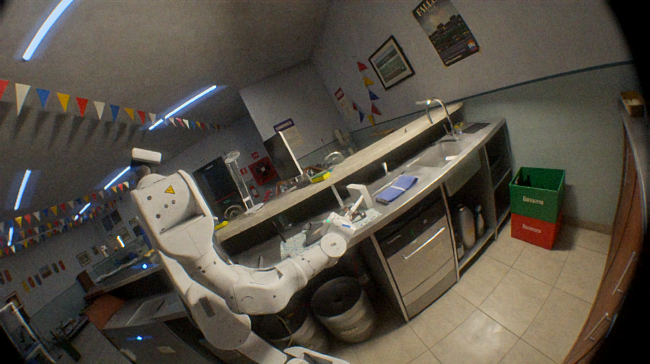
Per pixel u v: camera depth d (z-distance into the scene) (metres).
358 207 1.063
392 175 1.245
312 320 1.049
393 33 1.600
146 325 0.691
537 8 0.284
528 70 0.598
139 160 0.448
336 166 1.404
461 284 0.950
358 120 3.503
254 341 0.501
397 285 0.897
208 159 5.775
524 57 0.580
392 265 0.880
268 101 3.915
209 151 5.767
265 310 0.370
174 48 1.606
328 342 1.039
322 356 0.693
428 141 1.481
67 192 2.104
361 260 1.277
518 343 0.290
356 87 2.936
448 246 0.937
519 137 0.888
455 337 0.628
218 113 4.436
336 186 1.383
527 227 0.764
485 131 0.973
